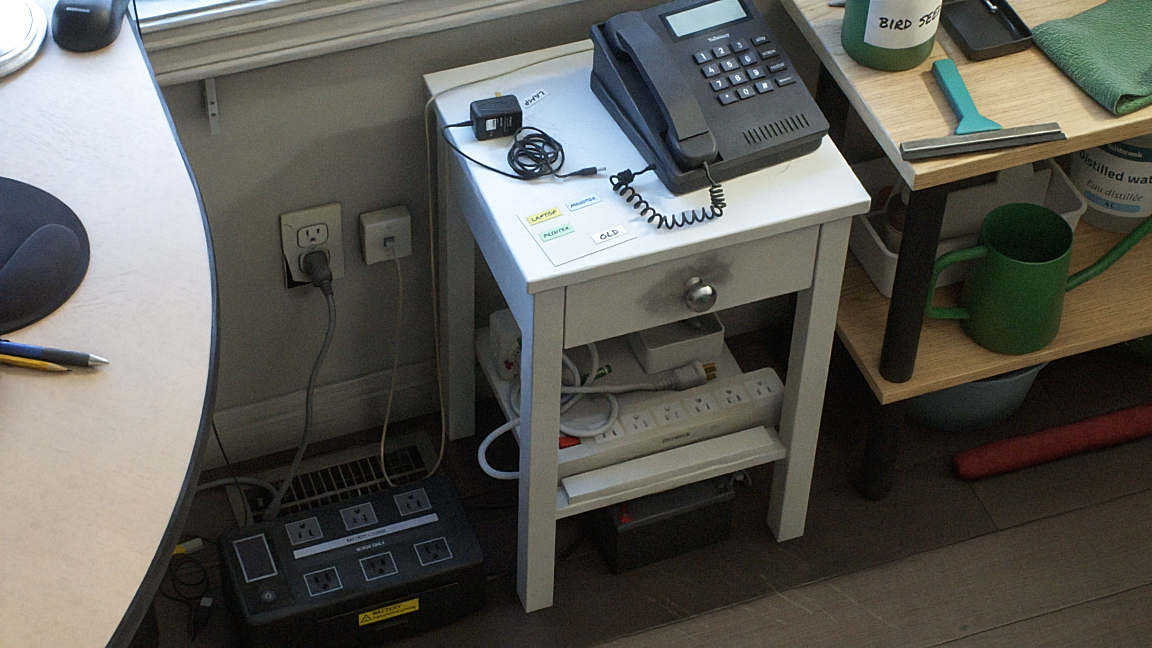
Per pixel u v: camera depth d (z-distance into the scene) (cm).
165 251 203.0
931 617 271.5
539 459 251.8
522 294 239.4
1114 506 284.1
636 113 240.9
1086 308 277.9
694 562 276.3
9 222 204.5
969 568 276.8
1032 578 276.0
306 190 260.6
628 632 268.9
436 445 288.3
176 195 208.1
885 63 248.6
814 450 268.5
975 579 275.6
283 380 280.4
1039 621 271.6
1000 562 277.5
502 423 291.3
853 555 277.7
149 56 239.1
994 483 286.2
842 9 256.9
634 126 243.3
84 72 219.6
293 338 276.1
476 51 255.5
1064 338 274.3
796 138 241.2
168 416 189.5
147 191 208.4
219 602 270.7
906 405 273.4
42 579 177.6
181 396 191.0
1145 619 272.2
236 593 259.4
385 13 246.0
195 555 275.4
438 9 248.1
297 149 256.0
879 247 273.1
